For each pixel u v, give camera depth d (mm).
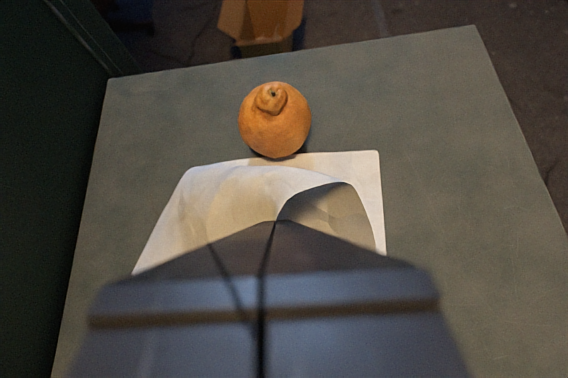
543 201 263
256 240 83
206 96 357
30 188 273
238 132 332
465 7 1548
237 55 1634
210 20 1765
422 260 259
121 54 429
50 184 295
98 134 358
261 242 79
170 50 1716
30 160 276
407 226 271
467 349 231
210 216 198
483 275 248
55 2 318
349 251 61
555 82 1324
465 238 261
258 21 1556
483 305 240
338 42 1573
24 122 274
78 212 327
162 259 250
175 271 54
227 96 353
